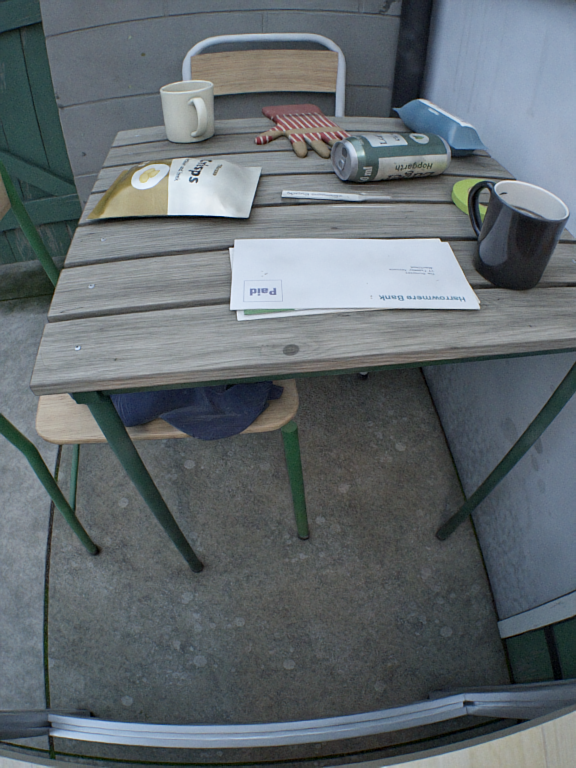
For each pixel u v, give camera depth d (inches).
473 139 24.84
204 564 37.45
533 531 29.75
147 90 39.91
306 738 21.39
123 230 20.05
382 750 26.50
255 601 35.42
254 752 26.53
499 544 34.79
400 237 19.85
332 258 18.30
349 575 36.98
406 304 16.67
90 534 38.64
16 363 51.51
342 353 15.34
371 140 21.20
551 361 27.51
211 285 17.46
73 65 35.95
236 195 20.47
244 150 25.71
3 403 47.67
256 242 18.95
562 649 23.91
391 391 49.71
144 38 35.12
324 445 45.40
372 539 39.13
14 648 30.62
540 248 15.79
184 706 29.01
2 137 45.57
